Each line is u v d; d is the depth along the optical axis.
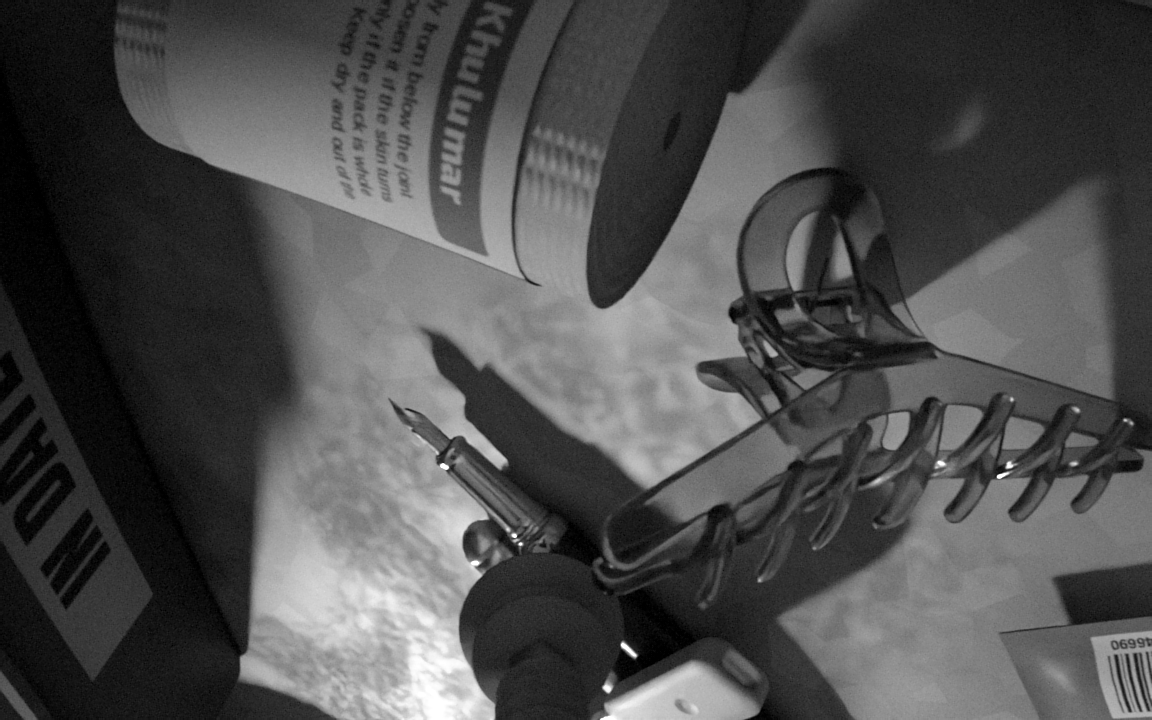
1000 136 0.140
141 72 0.119
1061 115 0.134
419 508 0.264
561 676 0.175
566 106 0.109
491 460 0.239
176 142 0.132
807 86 0.145
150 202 0.210
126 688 0.306
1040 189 0.144
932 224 0.156
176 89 0.119
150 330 0.247
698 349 0.193
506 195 0.117
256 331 0.233
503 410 0.225
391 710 0.362
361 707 0.370
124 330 0.250
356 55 0.110
